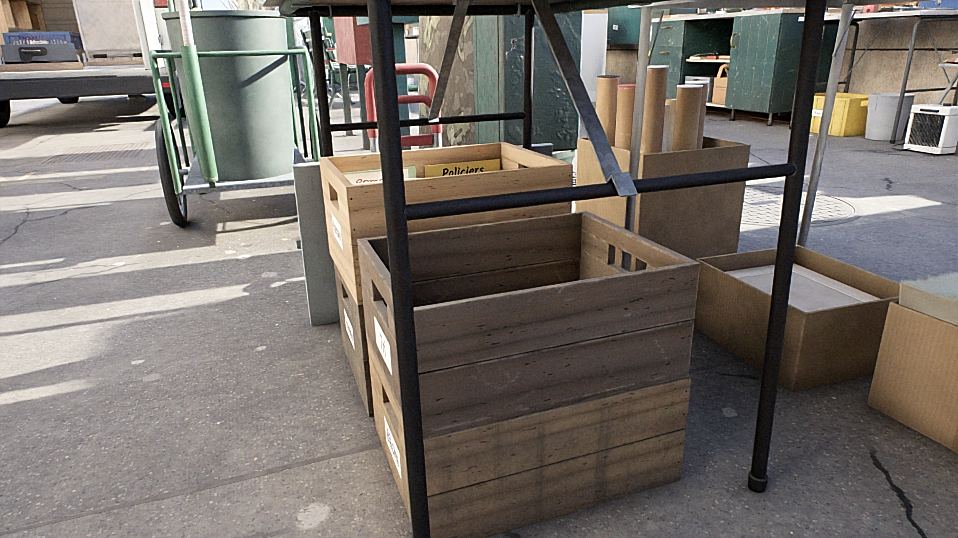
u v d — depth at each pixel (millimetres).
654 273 792
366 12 1208
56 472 983
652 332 823
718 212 1646
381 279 795
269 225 2331
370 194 975
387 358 836
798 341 1122
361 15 1244
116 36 5173
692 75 5393
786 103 4539
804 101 731
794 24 4344
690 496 896
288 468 977
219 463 994
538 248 1059
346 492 922
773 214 2302
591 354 799
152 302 1641
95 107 7661
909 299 1009
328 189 1158
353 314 1106
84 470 986
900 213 2277
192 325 1497
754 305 1221
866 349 1176
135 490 938
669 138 1819
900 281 1653
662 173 1545
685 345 851
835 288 1301
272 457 1005
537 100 1865
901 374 1039
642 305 802
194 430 1082
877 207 2364
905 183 2730
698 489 910
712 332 1359
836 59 1455
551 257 1074
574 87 738
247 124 2070
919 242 1957
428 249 989
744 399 1133
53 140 4800
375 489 927
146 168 3536
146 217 2489
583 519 858
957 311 942
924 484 908
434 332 709
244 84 2024
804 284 1333
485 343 737
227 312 1566
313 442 1041
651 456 891
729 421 1069
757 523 843
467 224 1053
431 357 718
